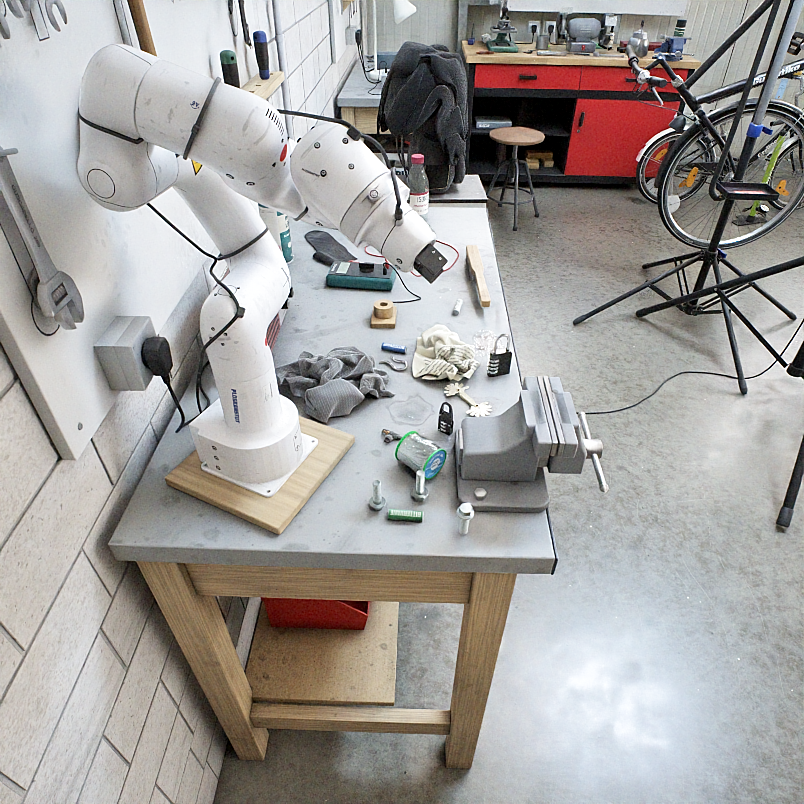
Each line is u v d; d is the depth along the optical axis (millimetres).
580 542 1814
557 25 3753
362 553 762
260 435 796
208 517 804
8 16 547
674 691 1457
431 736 1376
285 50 1764
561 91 3753
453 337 1075
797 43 2361
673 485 1998
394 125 2229
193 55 1005
